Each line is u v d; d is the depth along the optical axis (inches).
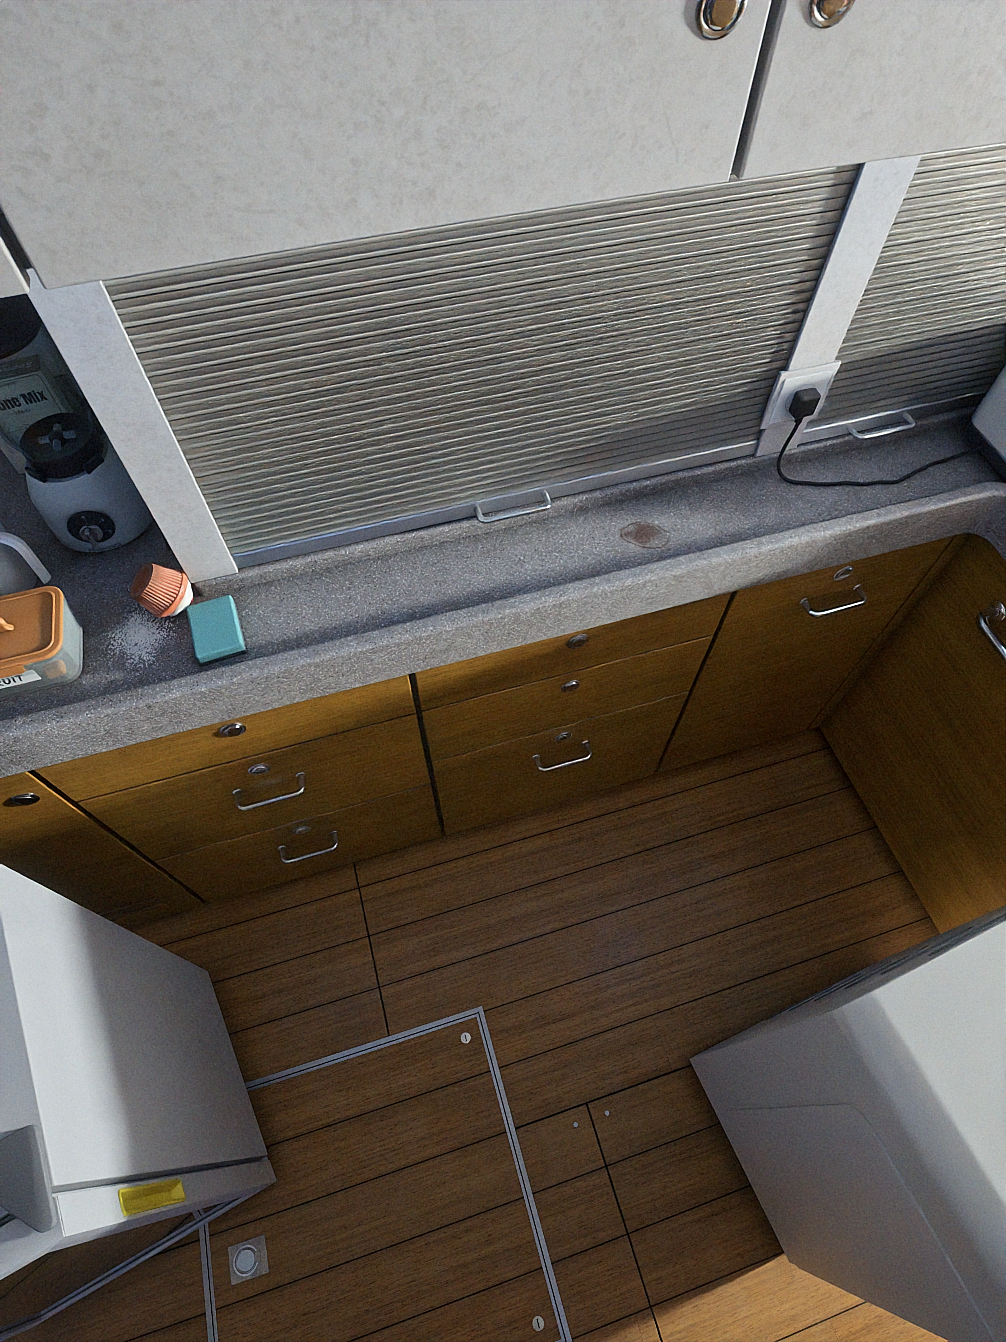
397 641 40.50
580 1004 64.89
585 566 44.58
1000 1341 30.01
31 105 17.20
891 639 62.14
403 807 61.31
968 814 58.36
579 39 19.43
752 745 74.98
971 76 23.33
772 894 70.02
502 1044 63.18
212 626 41.02
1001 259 40.64
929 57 22.45
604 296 35.29
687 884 70.50
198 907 69.14
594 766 66.57
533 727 56.03
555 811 74.34
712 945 67.55
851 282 38.45
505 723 54.05
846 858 71.88
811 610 51.43
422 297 32.61
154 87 17.63
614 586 42.49
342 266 30.45
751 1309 53.83
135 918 64.07
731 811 74.40
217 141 18.93
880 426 49.64
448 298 33.07
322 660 39.87
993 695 52.95
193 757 45.17
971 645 53.80
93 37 16.55
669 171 23.09
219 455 36.22
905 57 22.25
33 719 37.60
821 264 37.41
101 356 30.13
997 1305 29.35
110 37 16.64
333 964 66.55
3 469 48.82
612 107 21.06
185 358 31.70
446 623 40.90
